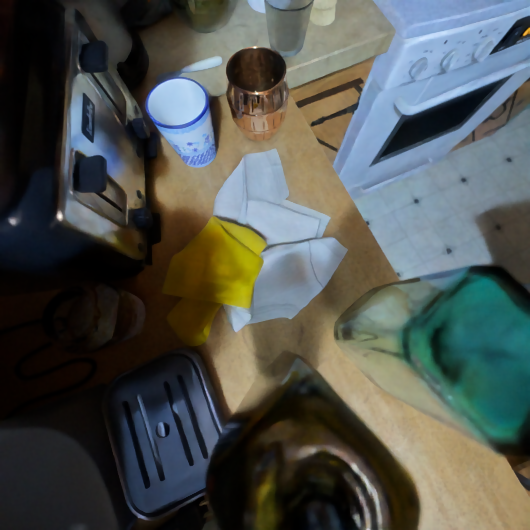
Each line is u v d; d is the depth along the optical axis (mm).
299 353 336
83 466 110
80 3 337
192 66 445
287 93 354
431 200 1385
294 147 416
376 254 369
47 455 104
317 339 340
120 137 314
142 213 316
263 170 402
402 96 650
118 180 294
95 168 227
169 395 314
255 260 334
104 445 275
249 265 332
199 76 454
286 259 354
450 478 300
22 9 234
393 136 832
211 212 388
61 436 118
